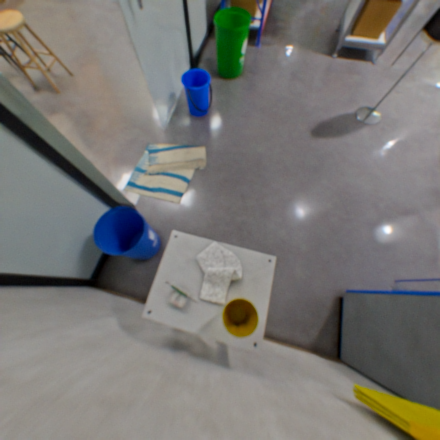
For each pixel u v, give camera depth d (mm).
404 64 1885
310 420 386
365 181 1452
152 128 1660
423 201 1389
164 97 1526
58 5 2341
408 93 1752
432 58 1908
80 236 1032
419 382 645
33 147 698
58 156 775
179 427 274
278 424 344
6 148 628
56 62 1979
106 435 230
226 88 1811
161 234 1336
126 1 943
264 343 967
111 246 1071
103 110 1741
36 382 282
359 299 1005
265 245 1298
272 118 1677
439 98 1726
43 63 1858
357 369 906
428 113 1668
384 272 1227
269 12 2221
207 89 1510
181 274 539
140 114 1717
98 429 235
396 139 1579
